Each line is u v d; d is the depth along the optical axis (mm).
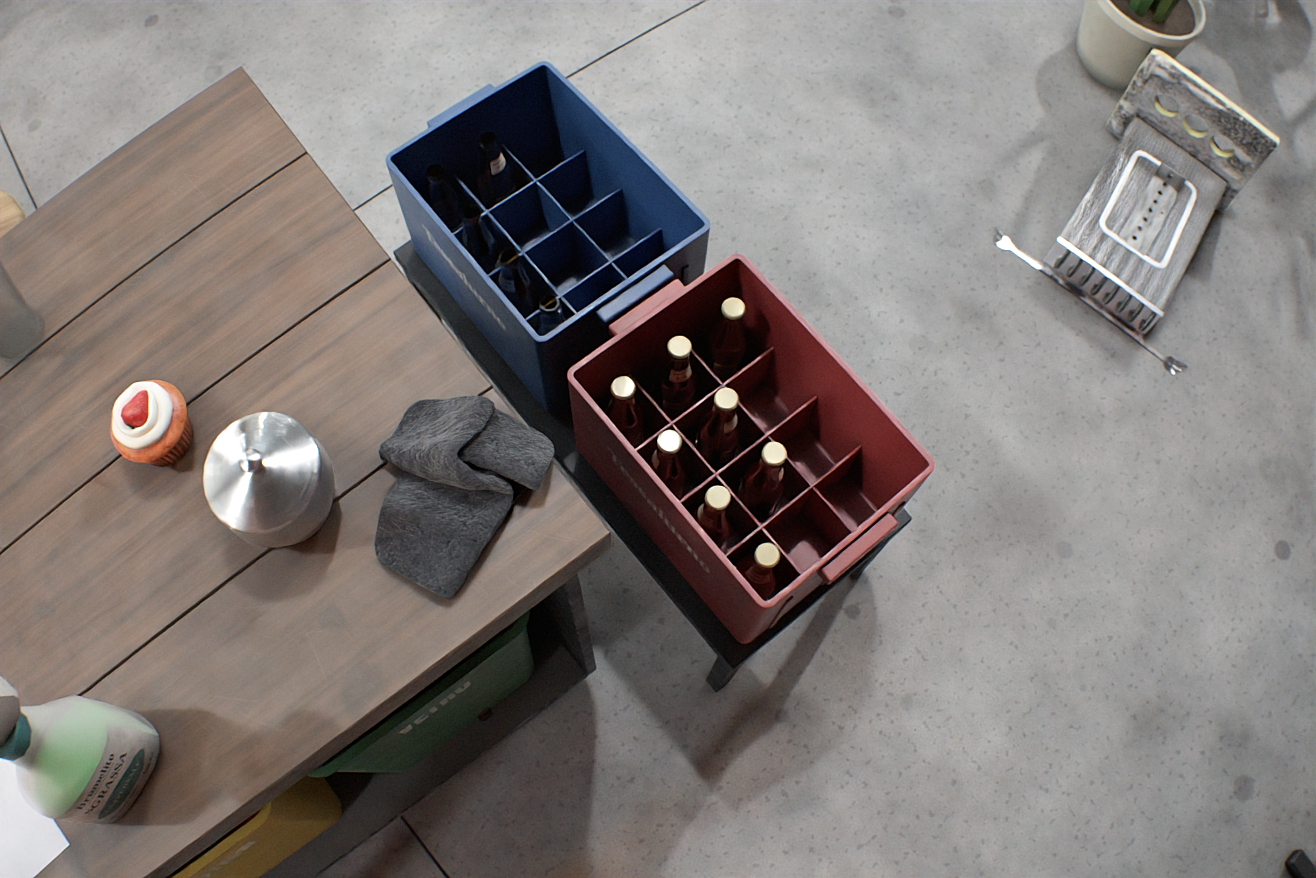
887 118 2234
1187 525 1908
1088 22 2203
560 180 1674
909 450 1359
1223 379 2024
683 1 2350
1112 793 1725
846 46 2309
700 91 2249
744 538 1429
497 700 1638
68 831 756
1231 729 1761
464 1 2347
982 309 2067
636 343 1438
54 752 630
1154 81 2022
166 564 842
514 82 1545
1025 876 1675
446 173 1619
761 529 1436
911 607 1851
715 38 2307
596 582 1863
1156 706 1781
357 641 824
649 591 1858
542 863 1687
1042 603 1854
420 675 816
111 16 2364
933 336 2043
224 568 842
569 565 852
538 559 851
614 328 1403
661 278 1431
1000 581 1868
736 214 2134
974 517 1912
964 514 1914
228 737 792
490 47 2292
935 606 1852
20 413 890
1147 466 1951
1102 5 2092
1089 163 2211
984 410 1988
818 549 1546
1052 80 2297
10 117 2250
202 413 892
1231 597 1855
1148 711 1778
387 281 939
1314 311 2093
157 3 2374
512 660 1420
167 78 2276
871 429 1419
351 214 965
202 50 2305
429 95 2241
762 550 1311
